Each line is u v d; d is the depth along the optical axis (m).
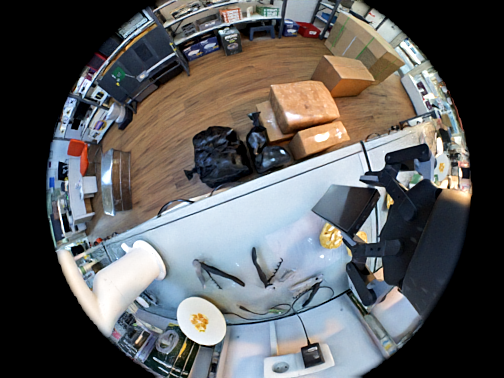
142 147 1.186
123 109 0.944
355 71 0.709
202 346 0.171
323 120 0.825
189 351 0.120
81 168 0.717
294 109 0.787
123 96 0.747
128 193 1.188
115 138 1.165
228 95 1.148
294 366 0.081
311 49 1.068
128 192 1.188
